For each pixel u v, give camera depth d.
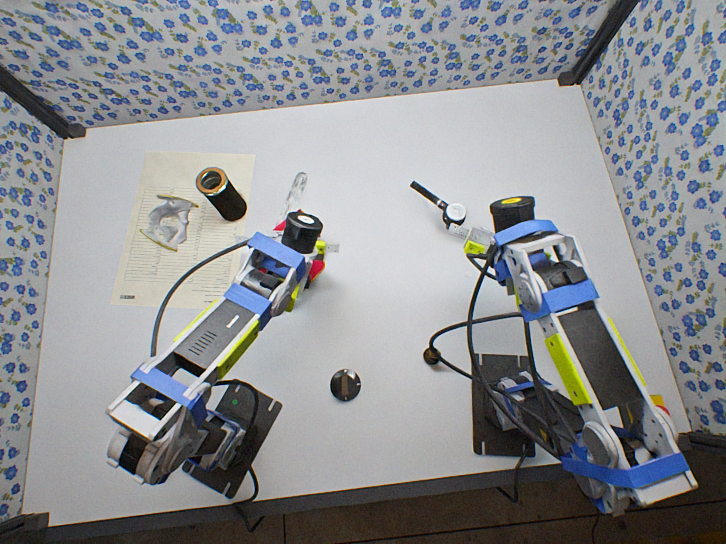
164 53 0.864
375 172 1.013
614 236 0.956
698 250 0.766
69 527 0.801
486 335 0.894
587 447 0.452
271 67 0.935
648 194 0.878
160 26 0.802
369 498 0.808
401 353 0.886
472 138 1.037
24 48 0.814
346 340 0.895
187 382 0.874
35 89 0.918
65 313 0.921
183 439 0.481
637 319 0.900
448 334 0.896
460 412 0.849
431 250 0.953
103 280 0.943
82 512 0.806
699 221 0.757
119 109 1.009
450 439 0.835
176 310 0.920
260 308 0.555
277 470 0.822
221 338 0.513
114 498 0.812
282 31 0.845
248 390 0.858
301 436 0.840
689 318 0.806
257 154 1.033
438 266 0.941
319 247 0.746
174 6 0.765
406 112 1.063
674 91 0.780
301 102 1.061
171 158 1.032
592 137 1.033
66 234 0.977
